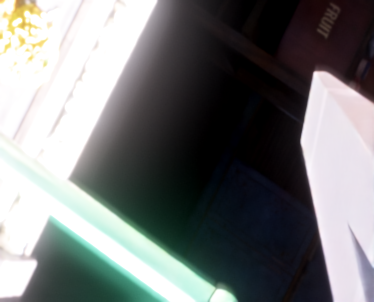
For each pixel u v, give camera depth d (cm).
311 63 310.2
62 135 70.9
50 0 63.1
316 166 10.3
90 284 350.6
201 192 542.7
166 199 458.4
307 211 531.5
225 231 535.0
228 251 534.3
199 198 542.3
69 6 66.8
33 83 58.0
